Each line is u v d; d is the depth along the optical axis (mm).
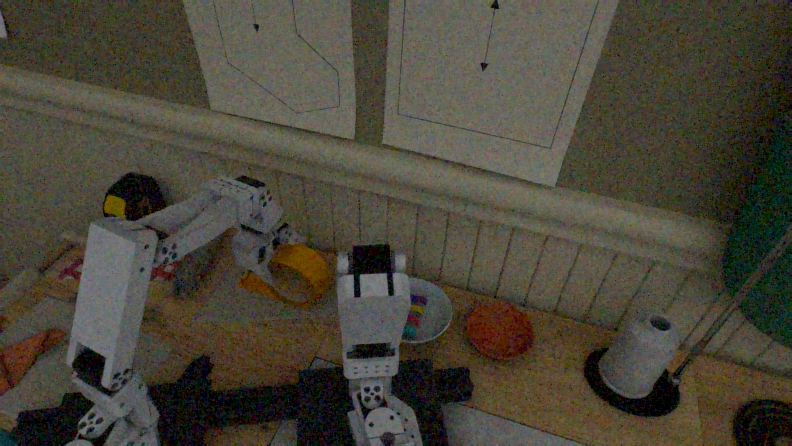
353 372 475
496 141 570
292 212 768
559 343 662
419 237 714
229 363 624
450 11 493
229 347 641
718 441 571
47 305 680
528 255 669
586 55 478
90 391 434
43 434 522
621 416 589
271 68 607
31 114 820
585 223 572
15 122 849
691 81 464
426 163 610
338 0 523
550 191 577
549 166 564
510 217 620
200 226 460
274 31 572
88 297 418
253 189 520
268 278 641
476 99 546
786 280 504
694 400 608
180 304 689
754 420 591
